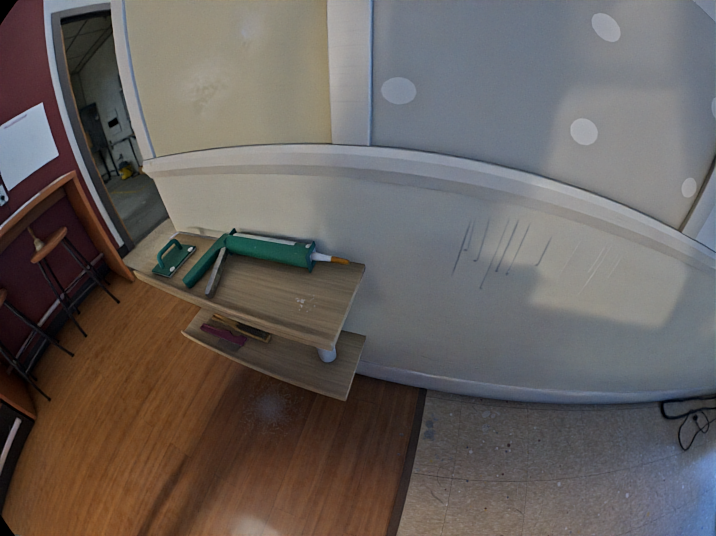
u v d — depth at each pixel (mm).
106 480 418
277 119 366
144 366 871
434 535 492
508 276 464
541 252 404
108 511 320
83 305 1087
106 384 745
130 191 2729
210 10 225
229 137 407
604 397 692
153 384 815
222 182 490
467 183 348
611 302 417
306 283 501
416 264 510
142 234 1746
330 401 865
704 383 468
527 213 365
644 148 209
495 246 428
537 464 623
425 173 357
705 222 199
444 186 369
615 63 157
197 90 341
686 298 313
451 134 322
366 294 618
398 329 686
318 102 334
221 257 514
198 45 274
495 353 655
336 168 391
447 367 773
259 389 880
